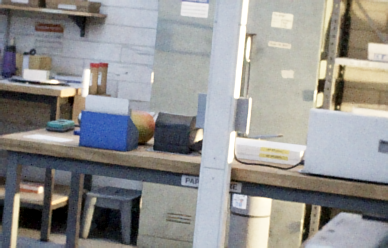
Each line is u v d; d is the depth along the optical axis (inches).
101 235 261.09
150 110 249.15
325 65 246.71
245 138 160.59
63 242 249.59
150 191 250.46
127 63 270.38
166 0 246.38
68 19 273.64
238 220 228.79
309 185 140.06
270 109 241.70
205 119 140.31
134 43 269.43
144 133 155.63
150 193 250.49
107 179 273.74
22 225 264.04
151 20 267.85
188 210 248.34
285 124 241.03
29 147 150.09
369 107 246.71
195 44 245.27
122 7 269.78
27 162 151.74
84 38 272.83
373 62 235.85
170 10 246.29
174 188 248.87
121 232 253.48
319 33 237.67
